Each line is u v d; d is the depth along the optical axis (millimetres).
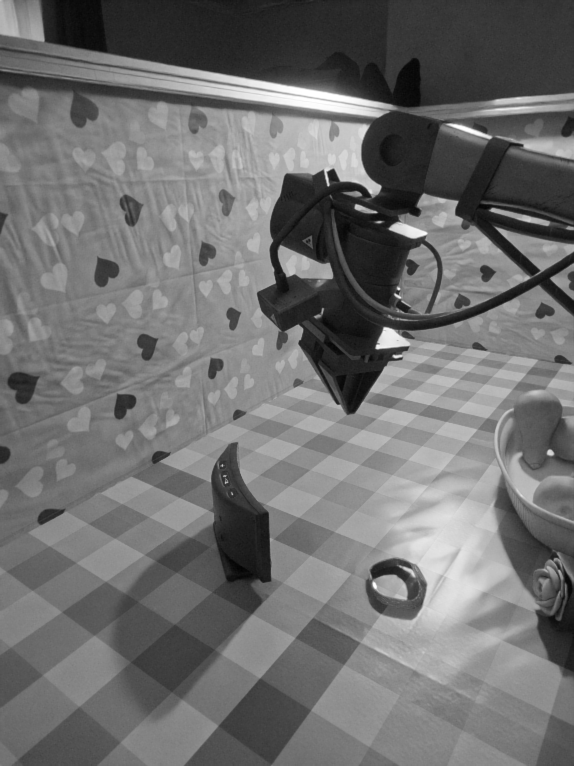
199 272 874
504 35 2747
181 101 780
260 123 923
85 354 731
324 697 480
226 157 873
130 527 718
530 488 766
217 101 835
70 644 540
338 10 3568
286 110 971
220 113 845
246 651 528
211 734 451
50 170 644
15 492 686
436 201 1336
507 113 1164
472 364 1285
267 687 491
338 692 485
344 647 530
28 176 625
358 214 475
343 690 486
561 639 534
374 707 471
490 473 826
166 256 812
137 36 3354
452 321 371
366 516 730
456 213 427
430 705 471
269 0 3831
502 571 625
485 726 453
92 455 772
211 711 470
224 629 554
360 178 1224
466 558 648
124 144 718
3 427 657
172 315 844
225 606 584
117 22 3231
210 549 673
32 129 618
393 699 477
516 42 2725
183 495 787
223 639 542
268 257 1010
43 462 711
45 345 681
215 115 837
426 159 431
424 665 509
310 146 1049
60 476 736
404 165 441
